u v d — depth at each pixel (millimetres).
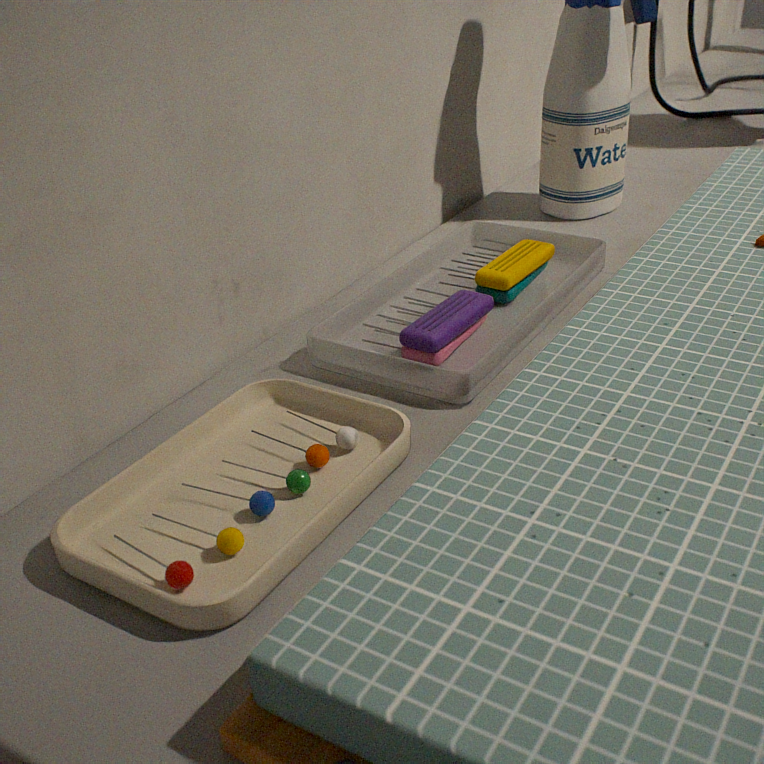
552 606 287
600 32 618
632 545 310
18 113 367
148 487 405
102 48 395
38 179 383
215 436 438
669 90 1021
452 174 695
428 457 421
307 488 392
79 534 378
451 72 658
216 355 507
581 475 346
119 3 397
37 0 363
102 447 450
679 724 246
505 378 481
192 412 467
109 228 421
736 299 471
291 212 535
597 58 623
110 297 432
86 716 301
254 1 468
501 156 761
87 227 410
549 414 384
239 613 330
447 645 275
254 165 498
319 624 285
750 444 358
